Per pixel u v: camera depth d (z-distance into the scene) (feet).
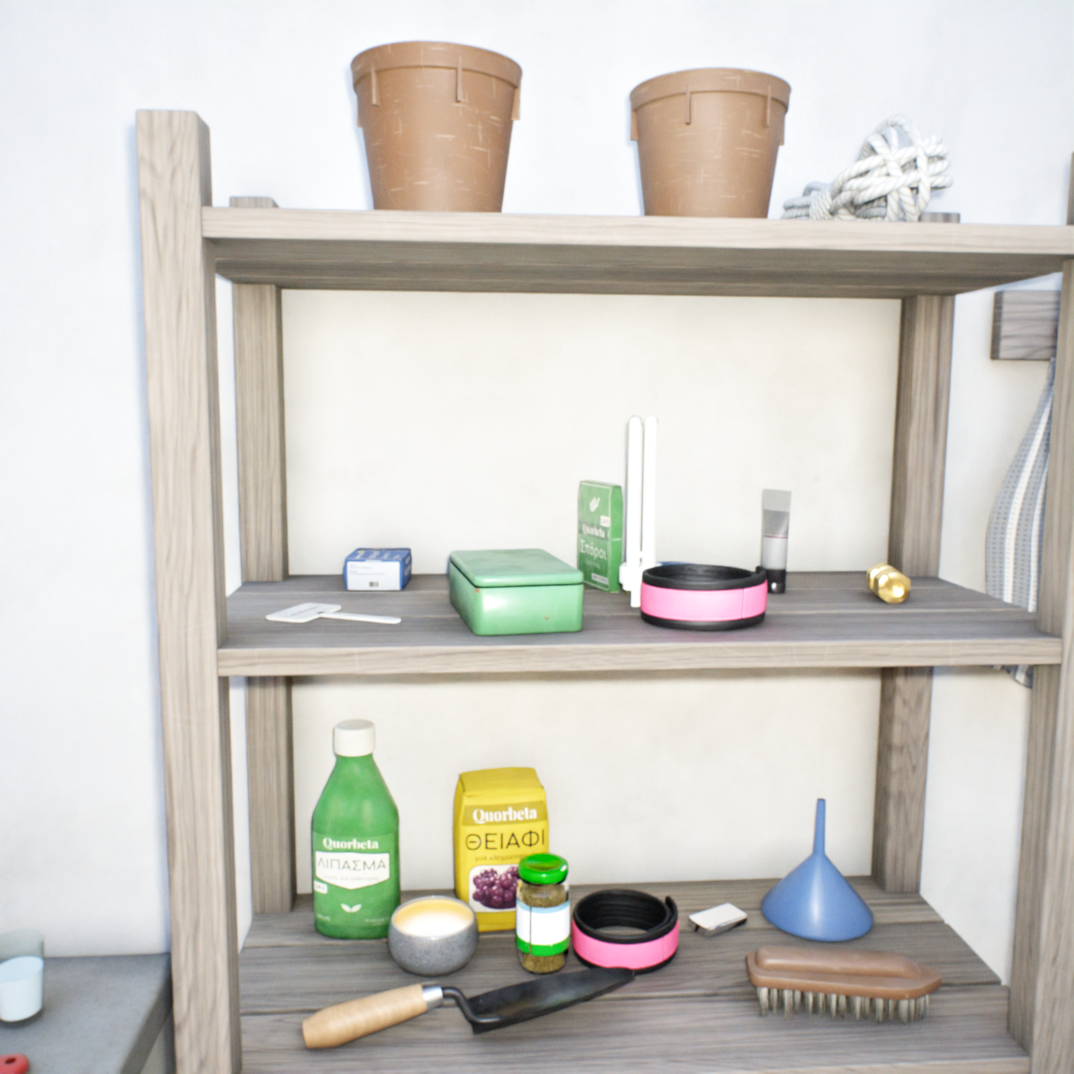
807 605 2.853
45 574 3.270
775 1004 2.791
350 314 3.241
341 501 3.316
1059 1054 2.611
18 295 3.151
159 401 2.214
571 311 3.296
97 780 3.372
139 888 3.432
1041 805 2.565
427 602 2.859
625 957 2.955
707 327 3.339
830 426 3.417
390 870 3.146
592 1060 2.594
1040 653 2.471
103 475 3.244
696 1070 2.557
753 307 3.343
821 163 3.299
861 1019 2.775
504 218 2.233
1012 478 3.307
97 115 3.102
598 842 3.545
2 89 3.070
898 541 3.385
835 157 3.300
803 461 3.425
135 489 3.258
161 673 2.294
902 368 3.350
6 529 3.241
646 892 3.490
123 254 3.161
